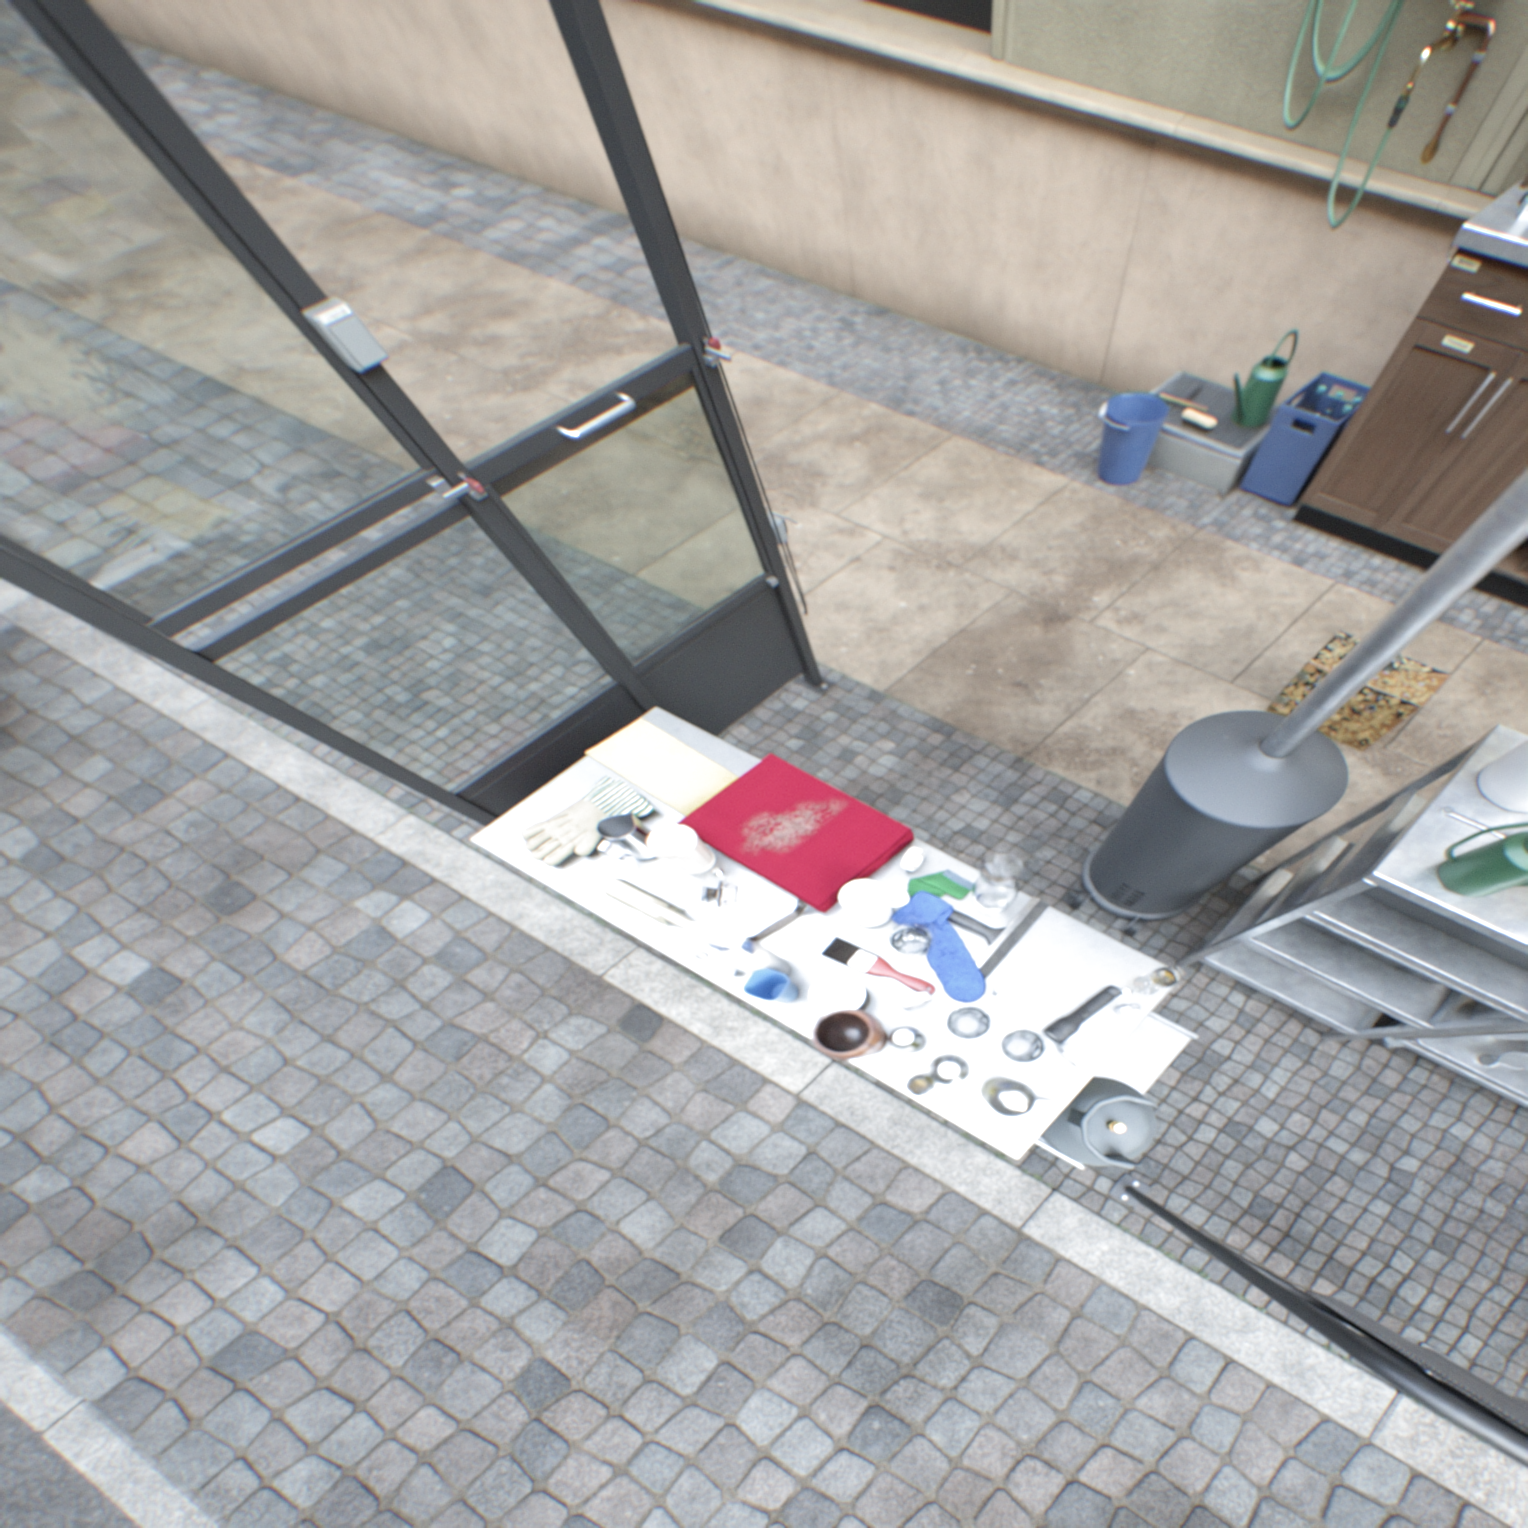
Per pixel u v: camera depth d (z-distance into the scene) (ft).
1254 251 6.951
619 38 8.173
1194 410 8.023
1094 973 3.033
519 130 9.934
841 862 3.061
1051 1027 2.824
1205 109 6.268
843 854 3.075
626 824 3.114
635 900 2.931
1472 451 6.463
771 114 8.074
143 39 12.080
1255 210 6.670
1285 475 7.827
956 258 8.462
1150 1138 4.253
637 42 8.113
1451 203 5.921
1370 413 6.607
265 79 11.487
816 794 3.186
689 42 7.839
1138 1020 2.959
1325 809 3.848
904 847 3.244
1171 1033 5.862
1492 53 5.228
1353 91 5.736
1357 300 6.885
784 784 3.205
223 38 11.166
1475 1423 2.070
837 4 7.116
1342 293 6.895
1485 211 5.219
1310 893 4.591
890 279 9.120
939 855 3.238
